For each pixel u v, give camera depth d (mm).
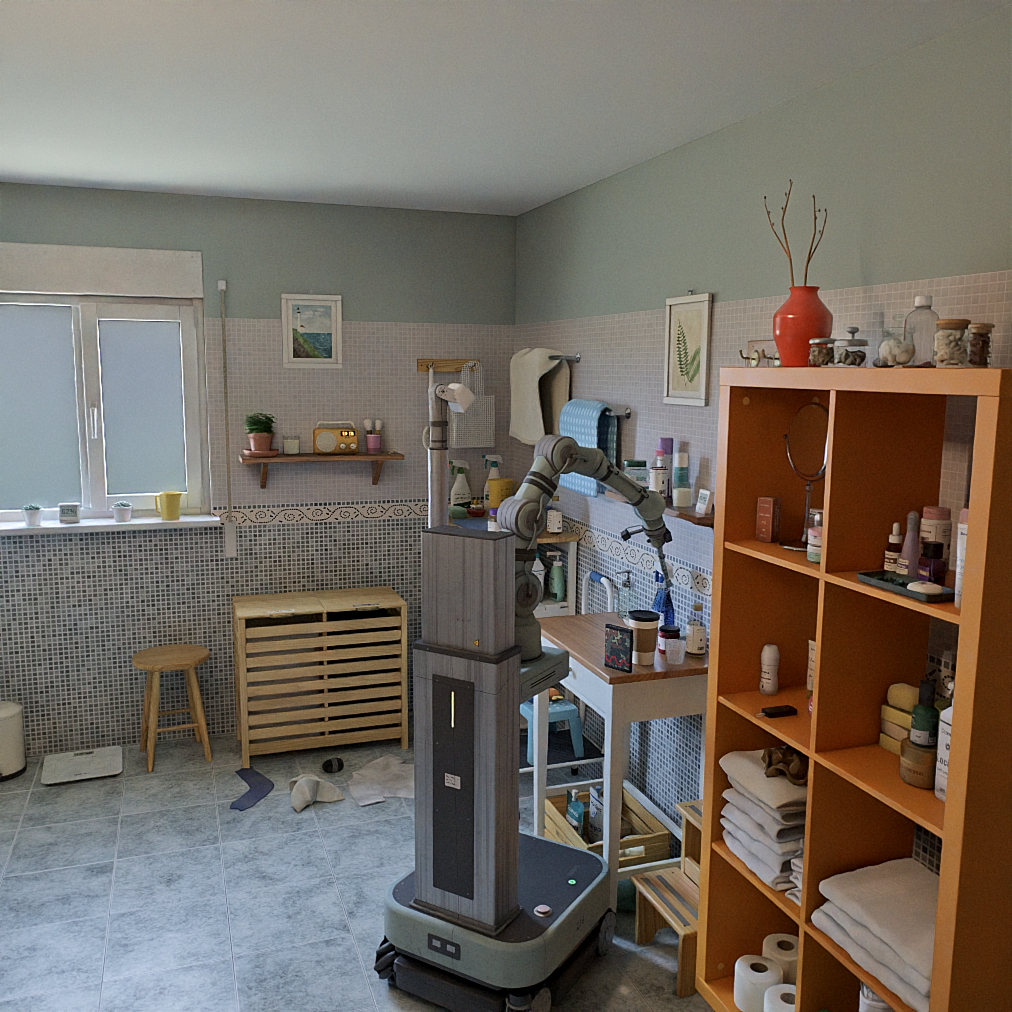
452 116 2690
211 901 2968
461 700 2329
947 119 1992
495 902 2359
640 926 2758
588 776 3893
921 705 1773
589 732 3865
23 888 3031
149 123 2801
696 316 2935
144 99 2547
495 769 2307
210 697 4274
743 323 2715
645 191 3251
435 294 4371
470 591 2298
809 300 2074
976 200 1930
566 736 3806
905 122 2105
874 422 1859
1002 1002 1645
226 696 4297
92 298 3964
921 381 1603
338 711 4042
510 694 2338
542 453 2559
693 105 2553
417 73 2298
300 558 4323
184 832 3403
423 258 4329
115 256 3898
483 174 3496
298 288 4163
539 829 3354
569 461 2552
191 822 3478
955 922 1581
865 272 2244
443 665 2347
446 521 2500
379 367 4323
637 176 3301
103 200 3858
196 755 4074
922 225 2070
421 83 2379
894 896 1875
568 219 3878
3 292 3854
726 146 2775
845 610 1899
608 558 3629
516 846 2430
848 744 1950
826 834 1963
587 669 2876
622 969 2652
